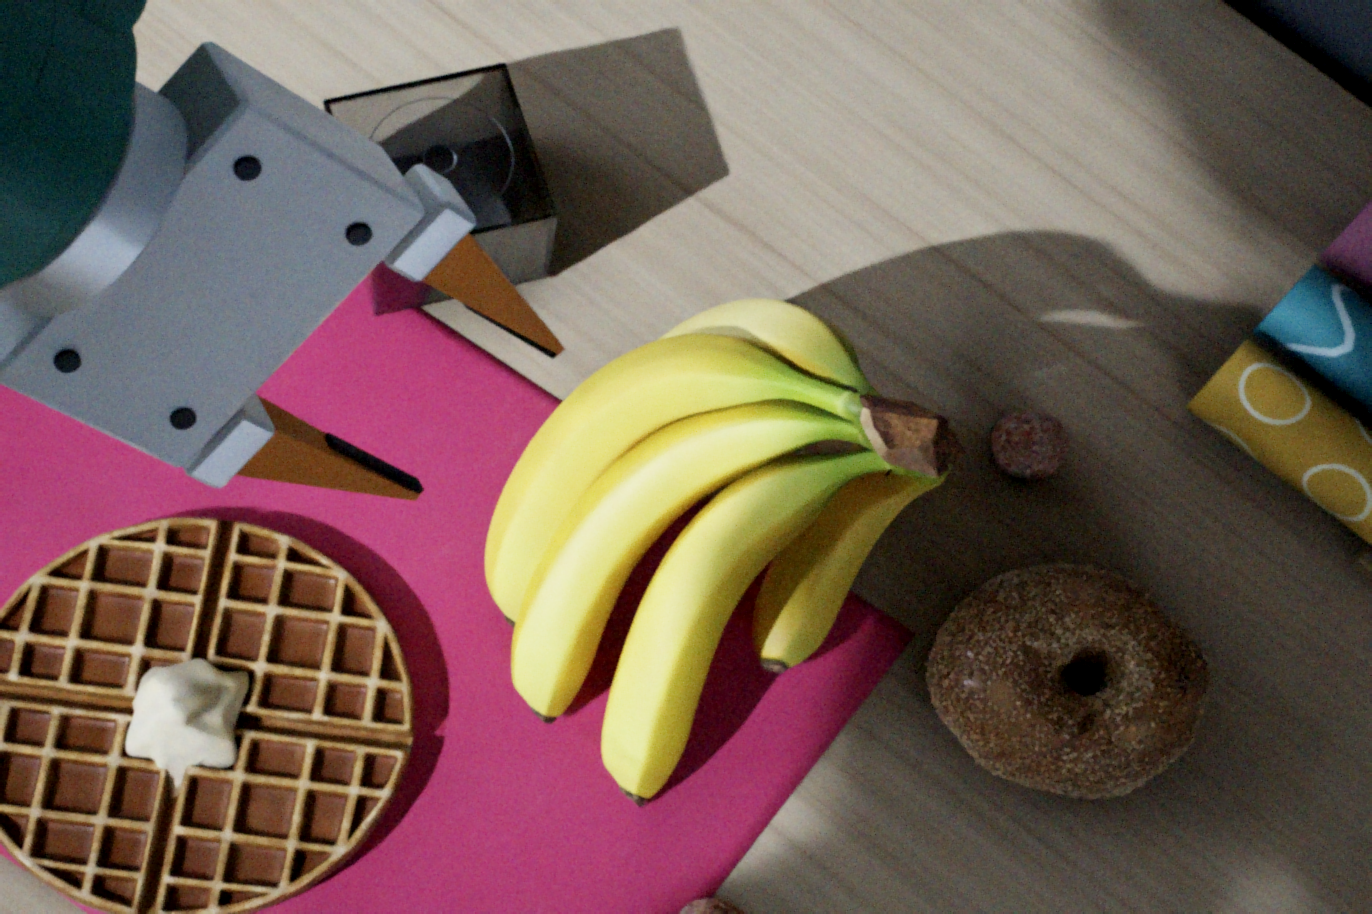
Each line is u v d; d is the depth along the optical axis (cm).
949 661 110.0
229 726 107.8
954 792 112.6
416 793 110.1
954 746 113.1
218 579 110.8
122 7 57.9
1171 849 112.9
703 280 118.2
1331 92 124.3
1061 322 119.4
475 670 111.8
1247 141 123.1
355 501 113.4
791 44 122.0
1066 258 120.4
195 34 119.0
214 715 107.3
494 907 109.0
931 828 112.0
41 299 59.7
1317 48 127.2
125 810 107.4
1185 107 123.3
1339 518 116.1
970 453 117.1
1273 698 115.3
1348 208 122.6
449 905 108.9
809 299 118.4
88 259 58.8
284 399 114.4
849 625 114.2
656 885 110.0
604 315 117.2
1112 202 121.4
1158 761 110.0
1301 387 115.5
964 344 118.6
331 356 115.2
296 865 107.5
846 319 118.3
